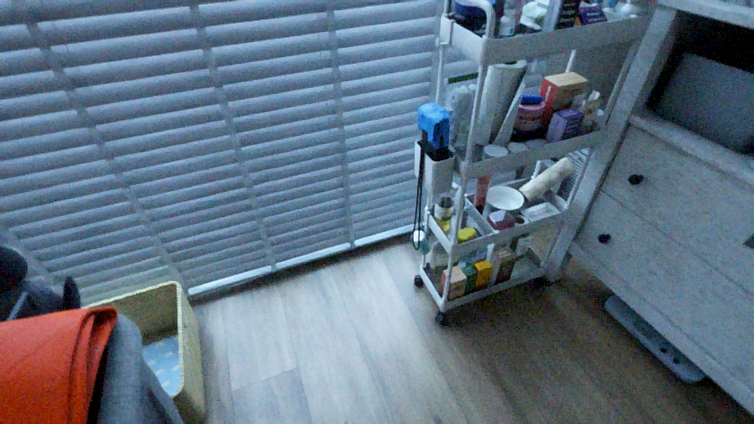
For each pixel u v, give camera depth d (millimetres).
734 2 708
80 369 402
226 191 1104
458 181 1452
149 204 1049
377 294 1322
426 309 1275
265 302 1305
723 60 918
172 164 1013
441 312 1220
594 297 1300
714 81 790
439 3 987
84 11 746
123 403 431
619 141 970
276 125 1033
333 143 1155
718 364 913
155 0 779
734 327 859
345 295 1321
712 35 901
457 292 1177
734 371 888
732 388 894
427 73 1118
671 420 1014
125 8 765
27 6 720
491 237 1041
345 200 1287
